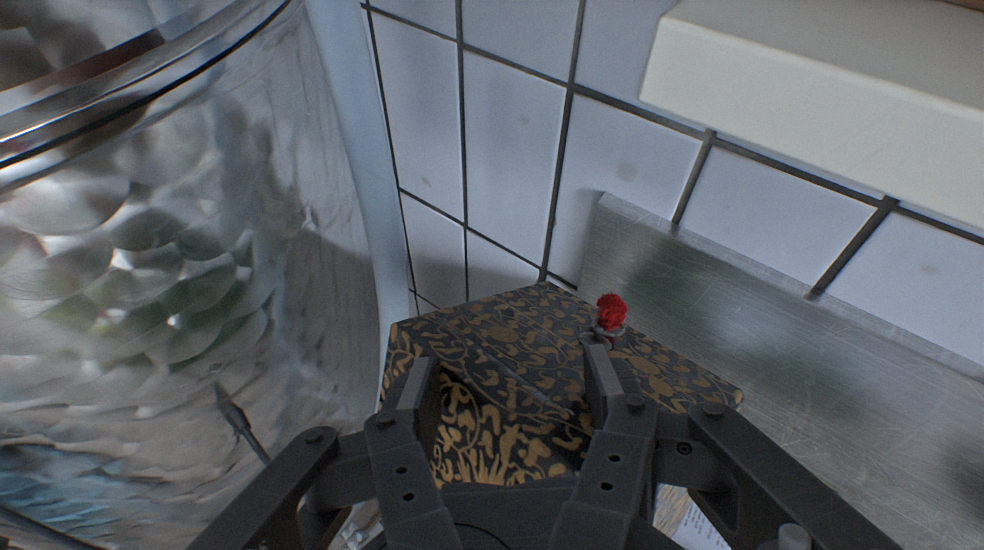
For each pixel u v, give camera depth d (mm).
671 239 453
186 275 289
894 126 98
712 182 411
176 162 254
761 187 388
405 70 558
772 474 105
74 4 193
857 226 362
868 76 97
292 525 116
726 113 117
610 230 493
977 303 344
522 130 505
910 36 107
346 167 444
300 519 134
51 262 233
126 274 261
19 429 284
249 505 112
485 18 449
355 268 475
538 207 562
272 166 316
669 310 511
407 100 588
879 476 473
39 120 191
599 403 148
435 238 748
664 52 117
